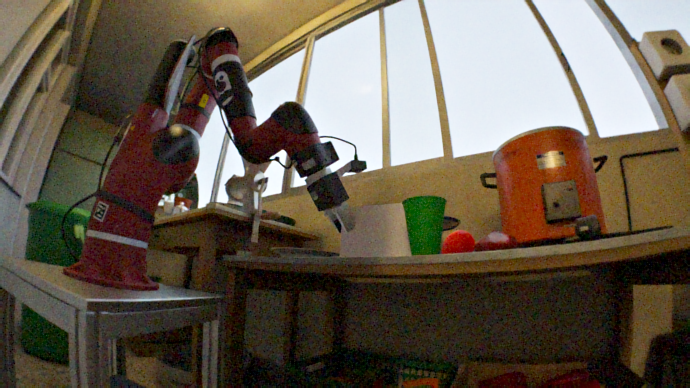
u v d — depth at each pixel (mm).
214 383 466
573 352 552
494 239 383
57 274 277
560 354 574
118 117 3120
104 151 2810
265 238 1035
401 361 806
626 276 458
